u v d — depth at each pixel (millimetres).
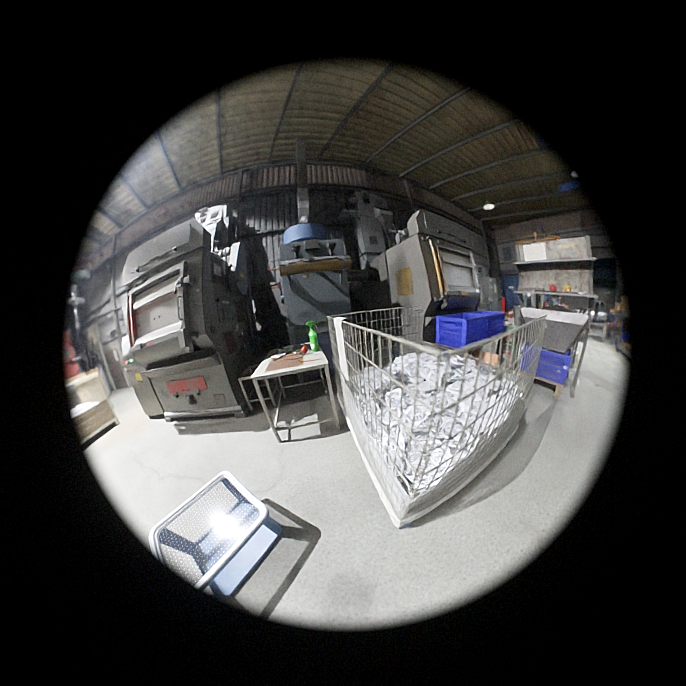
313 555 280
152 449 575
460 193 3265
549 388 770
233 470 712
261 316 3048
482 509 313
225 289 1413
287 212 2747
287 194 2605
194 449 791
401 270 1943
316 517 484
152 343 722
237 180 1927
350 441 1042
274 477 723
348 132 1554
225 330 1374
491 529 199
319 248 1757
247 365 1865
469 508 353
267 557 232
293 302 1868
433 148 1710
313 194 2799
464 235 1618
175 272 799
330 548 319
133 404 1133
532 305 1874
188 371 1112
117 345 1501
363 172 2906
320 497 607
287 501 566
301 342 2016
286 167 2335
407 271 1831
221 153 1176
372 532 389
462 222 4238
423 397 794
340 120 1204
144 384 898
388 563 228
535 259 848
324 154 2236
